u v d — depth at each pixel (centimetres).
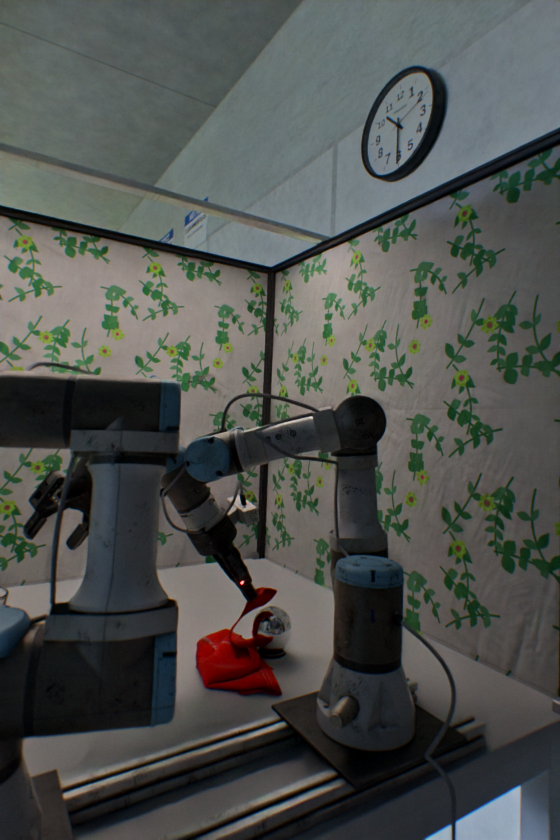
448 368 103.3
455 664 92.1
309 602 121.7
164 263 147.5
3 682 41.0
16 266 127.1
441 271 106.4
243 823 49.7
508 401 91.4
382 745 60.9
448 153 146.2
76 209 452.3
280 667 88.4
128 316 141.6
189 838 48.0
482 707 78.0
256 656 84.8
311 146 208.5
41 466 128.9
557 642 81.4
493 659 90.8
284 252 221.8
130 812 54.5
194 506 81.8
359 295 128.6
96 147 347.8
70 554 132.0
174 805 55.7
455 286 103.1
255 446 70.1
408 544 109.5
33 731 41.8
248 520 84.3
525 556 86.9
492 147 133.6
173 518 146.9
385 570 64.8
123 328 140.8
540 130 122.2
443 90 149.3
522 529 87.6
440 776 62.0
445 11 150.6
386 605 63.8
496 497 92.2
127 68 268.5
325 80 202.7
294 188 217.9
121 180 110.6
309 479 142.2
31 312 128.6
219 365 155.9
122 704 42.7
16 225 127.4
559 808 76.5
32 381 47.3
